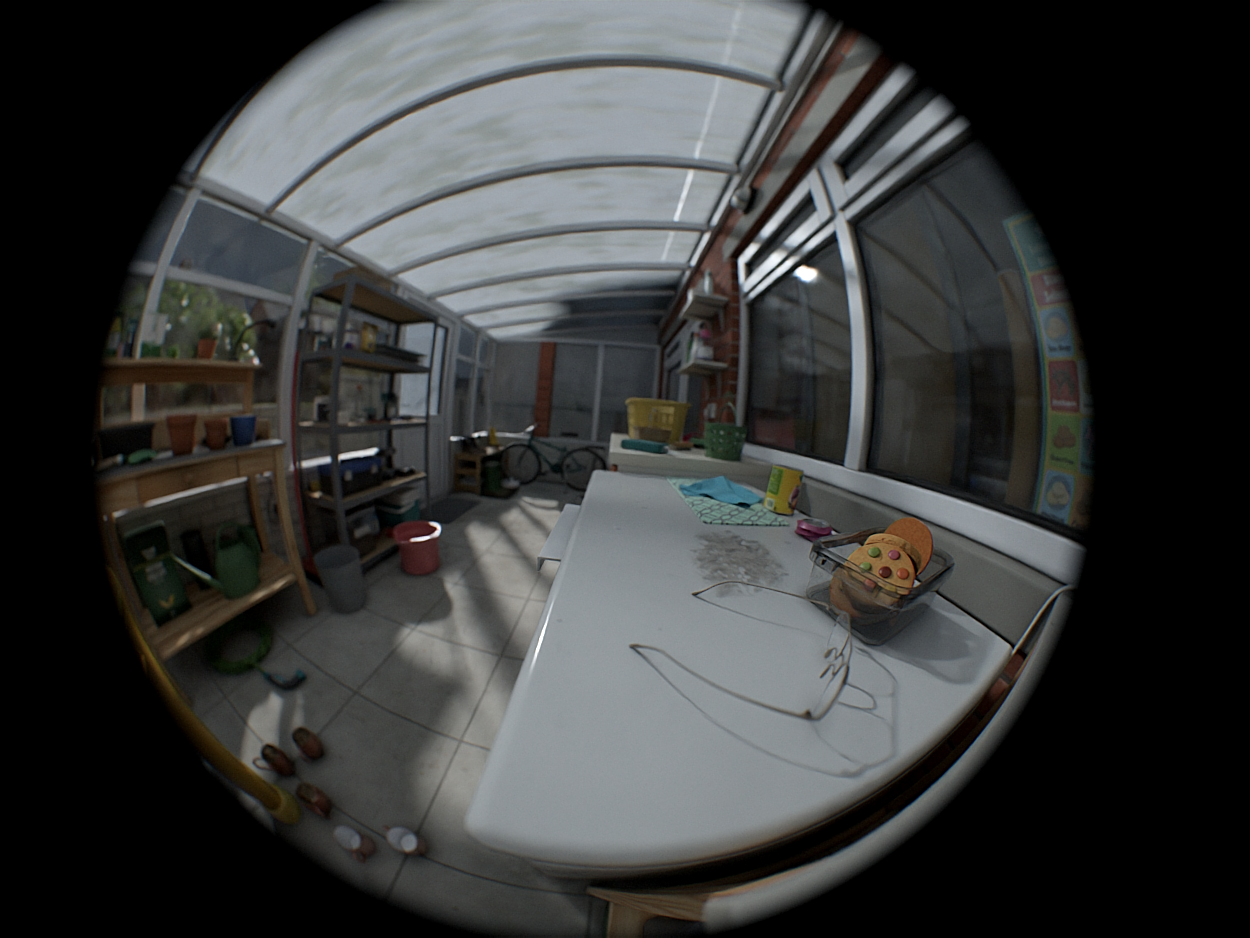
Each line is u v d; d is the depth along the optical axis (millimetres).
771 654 169
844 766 52
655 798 69
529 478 3862
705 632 206
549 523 2597
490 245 1597
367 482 1429
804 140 417
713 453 968
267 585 642
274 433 1778
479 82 379
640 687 150
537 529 2431
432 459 2798
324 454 2744
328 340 1164
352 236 1047
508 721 116
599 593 265
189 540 331
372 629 927
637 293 2681
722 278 1455
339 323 1008
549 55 322
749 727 106
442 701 692
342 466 1220
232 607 415
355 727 438
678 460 917
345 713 469
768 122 502
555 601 246
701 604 248
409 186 892
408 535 1604
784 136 503
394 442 2147
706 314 1650
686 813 57
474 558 1793
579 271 2138
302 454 2457
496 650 1022
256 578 604
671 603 251
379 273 1548
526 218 1426
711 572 310
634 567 322
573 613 230
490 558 1829
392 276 1676
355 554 1126
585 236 1720
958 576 182
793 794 50
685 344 2645
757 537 420
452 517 2415
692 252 1885
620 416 5728
